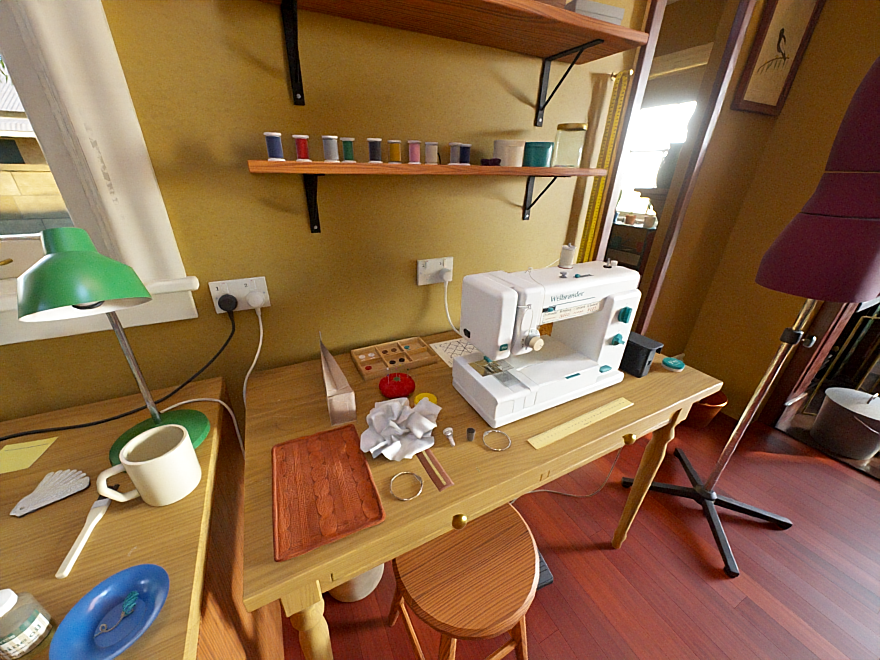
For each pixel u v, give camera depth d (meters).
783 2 1.185
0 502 0.508
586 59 0.894
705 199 1.470
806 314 0.969
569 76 0.944
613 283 0.701
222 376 0.846
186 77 0.606
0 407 0.675
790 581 1.090
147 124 0.608
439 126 0.839
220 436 0.683
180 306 0.732
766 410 1.753
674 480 1.442
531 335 0.633
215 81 0.625
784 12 1.207
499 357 0.629
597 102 1.020
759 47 1.201
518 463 0.602
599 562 1.134
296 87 0.678
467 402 0.759
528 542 0.727
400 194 0.864
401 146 0.818
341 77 0.709
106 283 0.393
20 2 0.498
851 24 1.252
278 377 0.838
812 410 1.825
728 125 1.340
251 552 0.457
